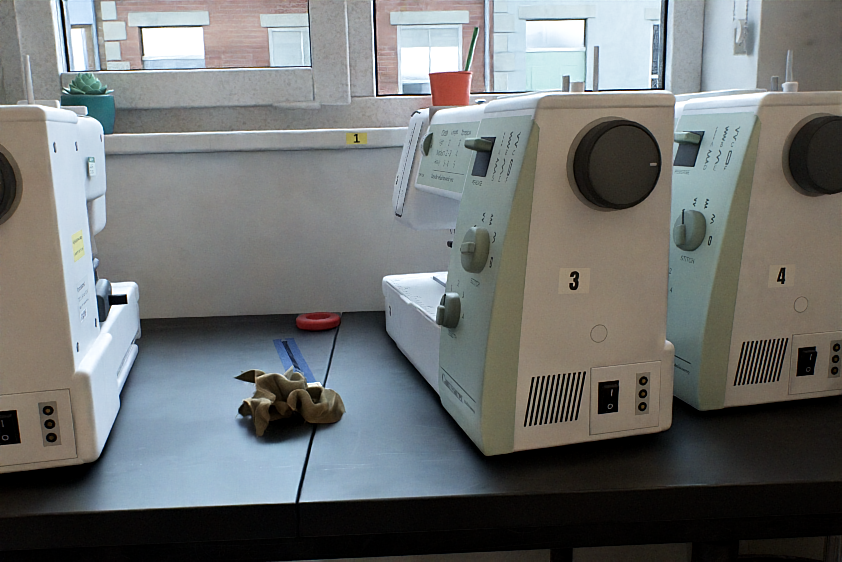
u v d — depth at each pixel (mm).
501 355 580
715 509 560
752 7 1140
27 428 580
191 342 982
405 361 877
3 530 539
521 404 593
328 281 1164
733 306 663
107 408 647
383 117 1316
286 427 686
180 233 1140
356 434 666
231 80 1269
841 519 597
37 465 588
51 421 582
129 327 850
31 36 1242
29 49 1246
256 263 1154
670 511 559
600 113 565
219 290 1159
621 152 552
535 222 568
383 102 1311
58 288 568
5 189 527
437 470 591
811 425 661
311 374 834
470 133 687
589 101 560
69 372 581
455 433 663
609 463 596
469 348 612
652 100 572
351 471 593
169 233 1139
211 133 1086
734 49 1156
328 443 648
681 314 696
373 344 951
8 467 583
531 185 561
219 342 978
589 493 553
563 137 561
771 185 650
